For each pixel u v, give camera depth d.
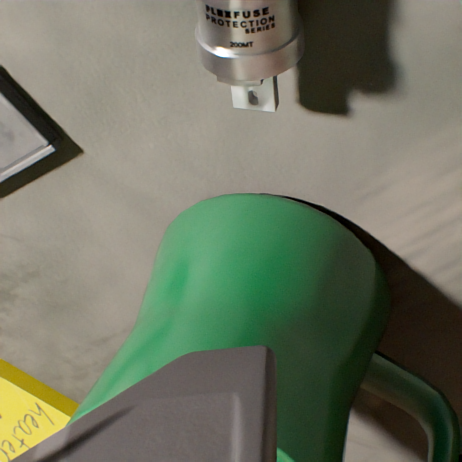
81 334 0.446
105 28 0.340
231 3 0.285
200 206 0.369
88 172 0.384
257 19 0.290
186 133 0.359
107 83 0.354
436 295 0.375
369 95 0.328
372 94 0.328
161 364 0.316
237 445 0.130
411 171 0.343
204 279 0.343
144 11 0.331
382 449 0.440
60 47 0.350
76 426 0.137
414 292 0.377
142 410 0.139
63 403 0.476
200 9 0.296
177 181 0.374
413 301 0.380
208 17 0.294
